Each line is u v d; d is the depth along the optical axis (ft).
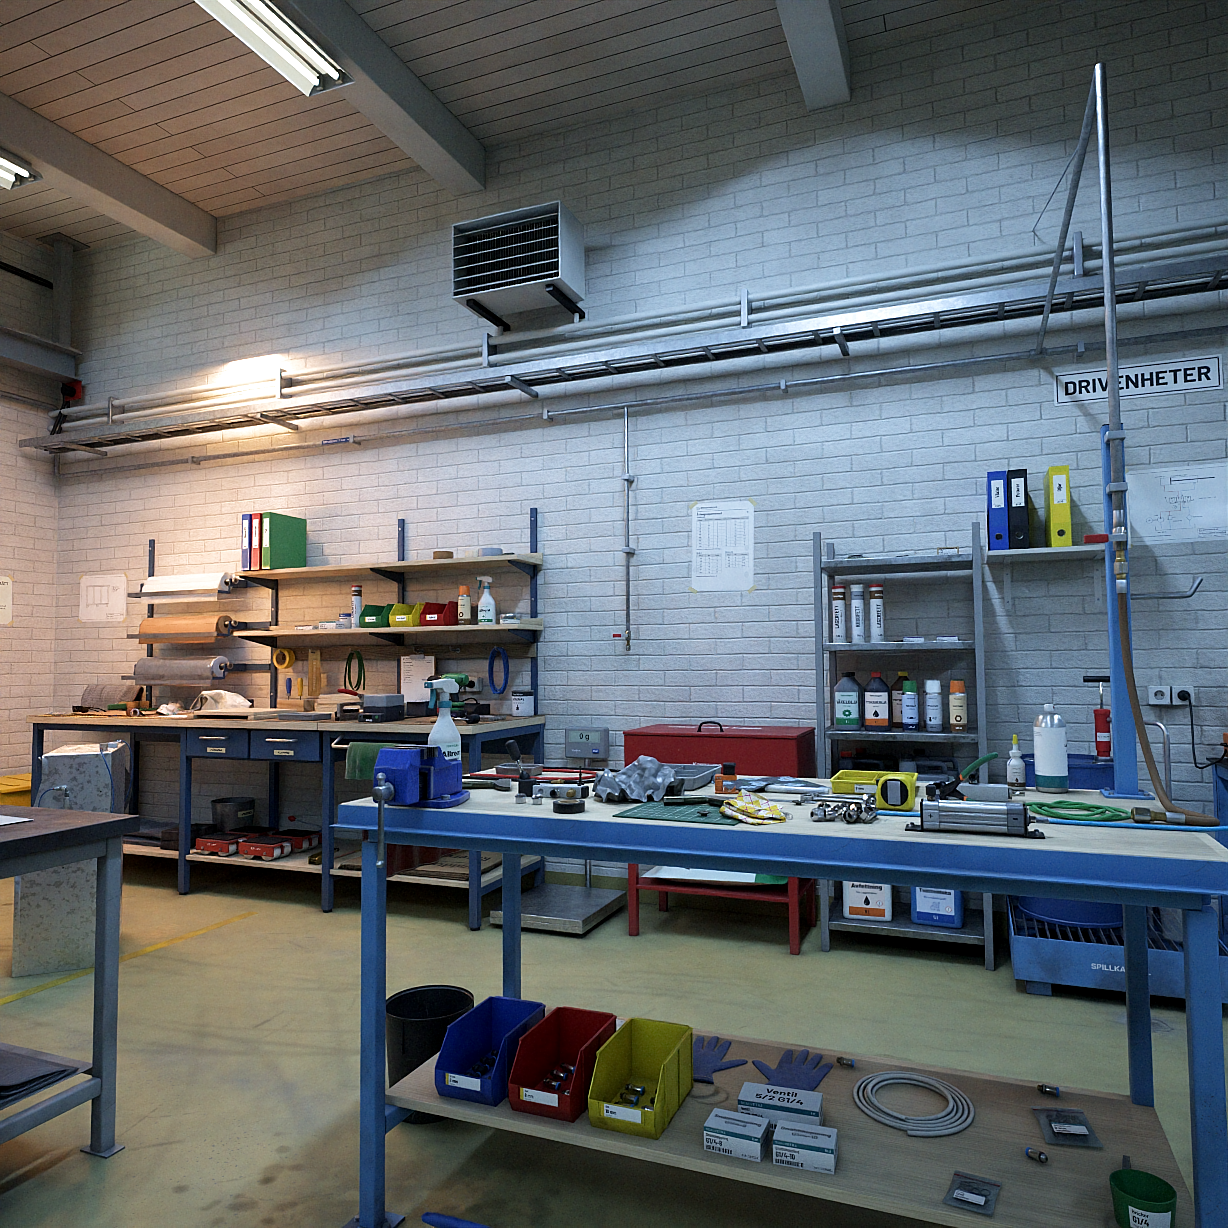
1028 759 11.155
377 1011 5.998
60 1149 6.979
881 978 10.546
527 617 14.994
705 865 5.161
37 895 10.999
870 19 12.688
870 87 13.237
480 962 11.240
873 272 13.092
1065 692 11.873
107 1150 6.929
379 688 16.067
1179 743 11.354
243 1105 7.649
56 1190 6.434
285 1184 6.482
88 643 18.961
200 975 10.863
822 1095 5.814
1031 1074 8.083
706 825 5.118
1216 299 11.432
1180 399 11.531
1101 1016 9.372
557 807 5.572
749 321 13.488
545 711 14.783
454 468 15.685
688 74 13.842
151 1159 6.826
